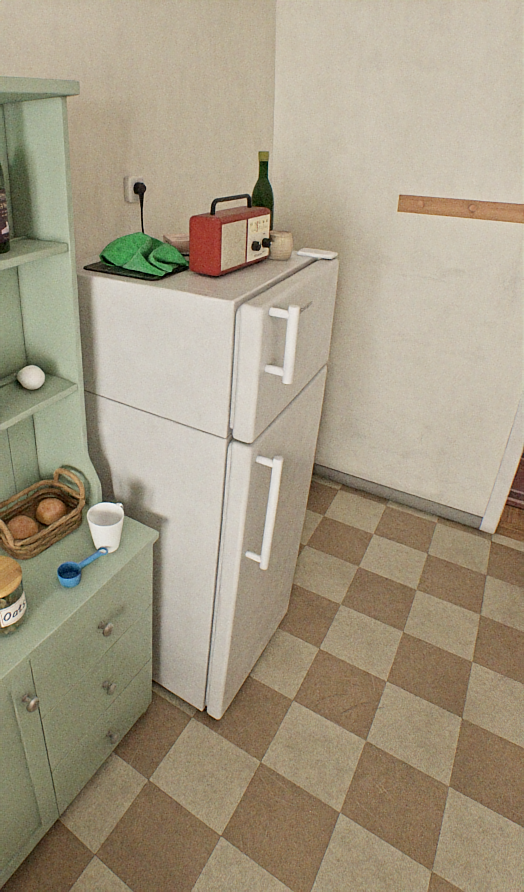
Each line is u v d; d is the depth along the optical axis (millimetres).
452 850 1160
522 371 1992
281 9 2175
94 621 1173
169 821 1291
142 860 1205
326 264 1347
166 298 1165
